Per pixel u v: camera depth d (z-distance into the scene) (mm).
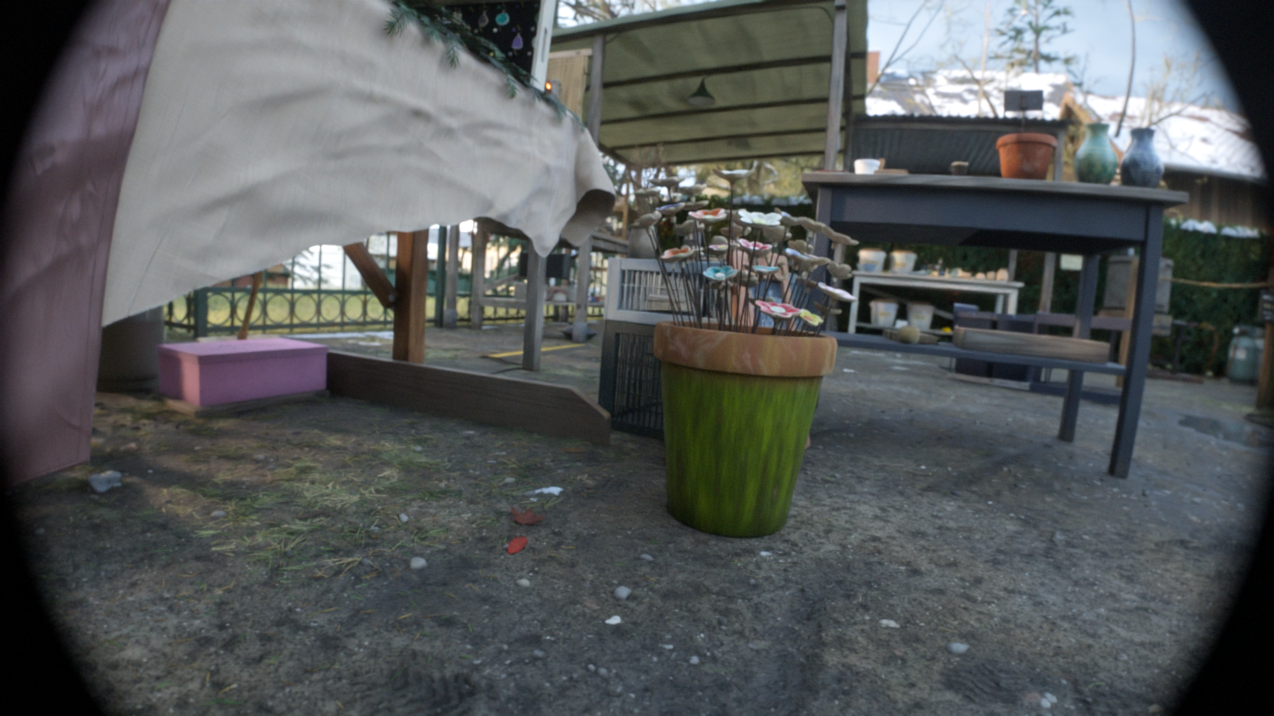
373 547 761
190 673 459
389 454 1170
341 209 777
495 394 1474
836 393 2458
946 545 903
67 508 720
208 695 437
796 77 4259
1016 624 659
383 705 467
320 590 637
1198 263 5126
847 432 1706
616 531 885
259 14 620
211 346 1463
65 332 469
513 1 1413
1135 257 4622
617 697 511
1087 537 933
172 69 542
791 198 6695
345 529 787
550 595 684
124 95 487
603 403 1534
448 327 4102
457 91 967
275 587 629
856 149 5667
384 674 508
